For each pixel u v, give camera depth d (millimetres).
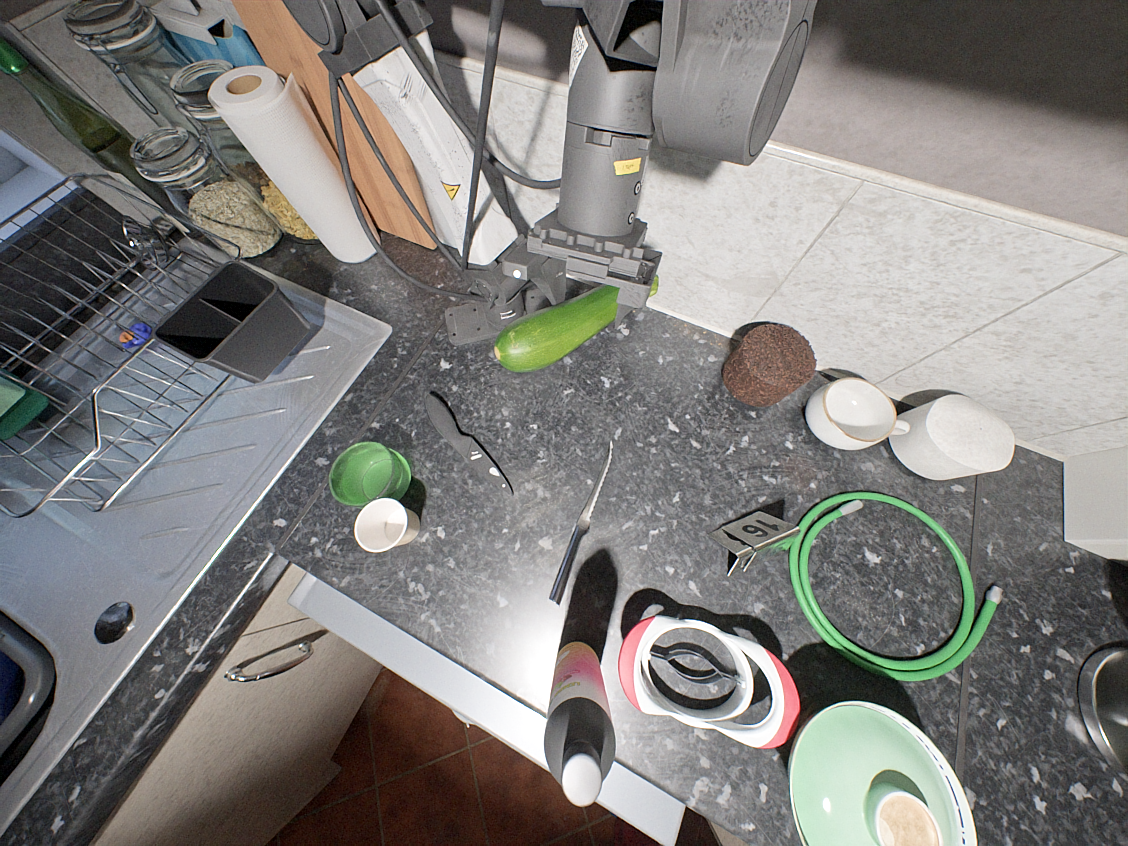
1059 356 373
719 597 428
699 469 484
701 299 524
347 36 262
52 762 377
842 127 300
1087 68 225
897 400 517
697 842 717
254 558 451
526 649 411
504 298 454
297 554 452
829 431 454
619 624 419
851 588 429
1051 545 444
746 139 165
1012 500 464
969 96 256
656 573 438
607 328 569
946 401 440
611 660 406
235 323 471
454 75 401
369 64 276
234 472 501
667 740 379
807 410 483
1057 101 241
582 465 489
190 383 554
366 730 1116
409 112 305
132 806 438
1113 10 206
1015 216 294
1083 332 344
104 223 581
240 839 708
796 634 413
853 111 289
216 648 431
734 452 492
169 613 427
